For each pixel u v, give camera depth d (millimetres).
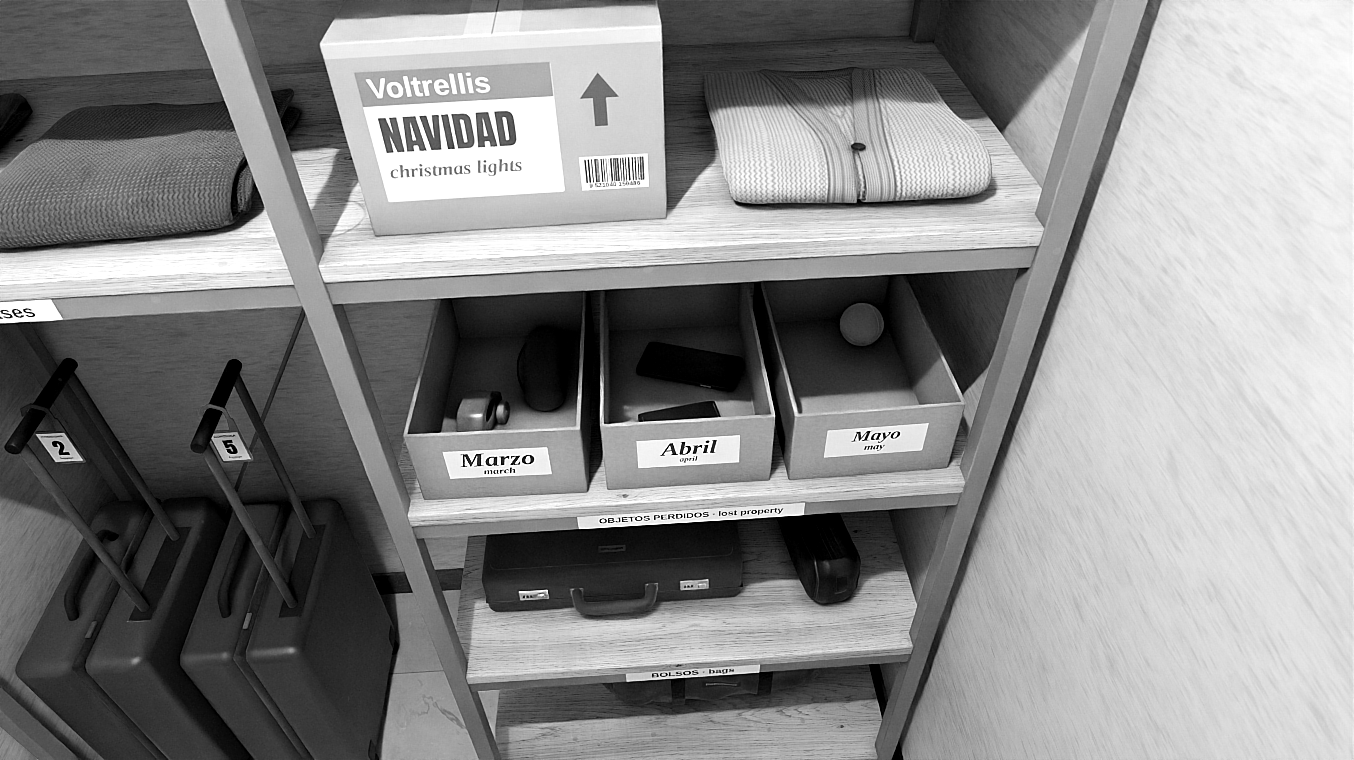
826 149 903
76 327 1535
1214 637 729
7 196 857
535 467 1094
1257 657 676
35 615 1545
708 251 866
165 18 1193
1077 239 925
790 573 1520
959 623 1358
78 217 851
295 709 1545
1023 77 1029
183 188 864
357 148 817
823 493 1131
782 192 881
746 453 1104
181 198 860
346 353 921
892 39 1245
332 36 760
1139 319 817
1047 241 882
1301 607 626
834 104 1012
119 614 1456
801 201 890
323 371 1641
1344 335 574
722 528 1465
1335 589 593
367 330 1583
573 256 860
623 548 1438
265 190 787
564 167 848
